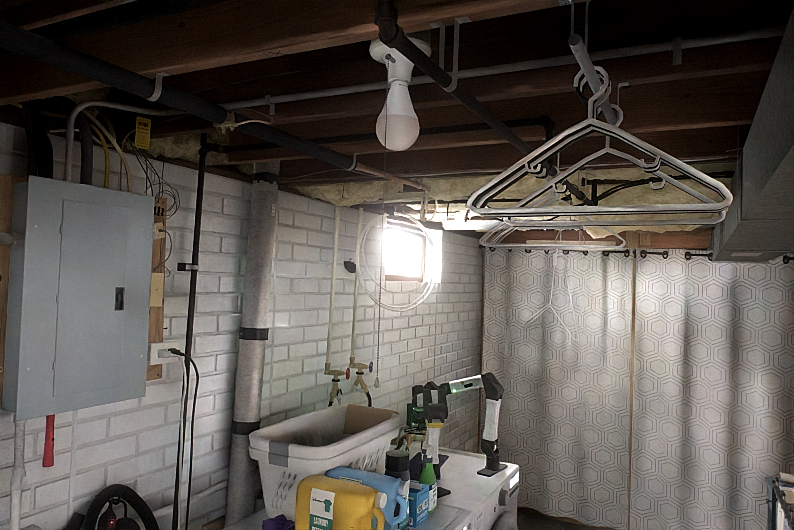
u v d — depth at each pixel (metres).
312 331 2.834
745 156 1.588
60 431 1.708
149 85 1.234
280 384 2.620
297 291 2.721
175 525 2.017
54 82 1.389
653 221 1.112
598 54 1.201
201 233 2.190
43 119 1.810
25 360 1.503
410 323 3.820
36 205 1.522
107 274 1.707
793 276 3.998
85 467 1.781
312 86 1.548
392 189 2.715
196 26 1.186
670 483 4.233
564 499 4.613
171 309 2.064
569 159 2.038
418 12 0.960
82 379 1.642
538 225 1.209
